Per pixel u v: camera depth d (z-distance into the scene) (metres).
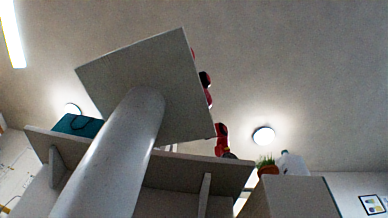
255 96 2.361
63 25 1.957
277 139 2.746
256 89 2.304
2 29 1.950
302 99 2.322
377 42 1.725
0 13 1.745
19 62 2.187
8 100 2.727
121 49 0.438
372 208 2.351
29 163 2.581
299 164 0.868
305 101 2.335
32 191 0.821
